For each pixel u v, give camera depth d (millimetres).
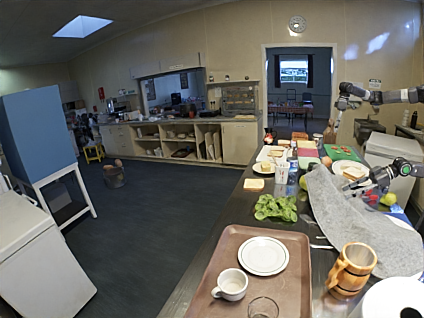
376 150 1658
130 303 1273
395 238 489
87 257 1706
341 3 2106
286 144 1642
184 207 2485
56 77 4524
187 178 3248
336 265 411
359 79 2505
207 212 2352
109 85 4431
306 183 867
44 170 1645
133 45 3728
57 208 2108
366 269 379
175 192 2853
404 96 846
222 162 3454
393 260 464
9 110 1234
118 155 4522
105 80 4416
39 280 871
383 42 2093
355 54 2372
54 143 1729
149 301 1298
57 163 1784
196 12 2998
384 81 2335
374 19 2000
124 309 1219
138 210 2478
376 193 858
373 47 2199
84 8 2107
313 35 2512
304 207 848
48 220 971
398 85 2251
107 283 1435
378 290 266
